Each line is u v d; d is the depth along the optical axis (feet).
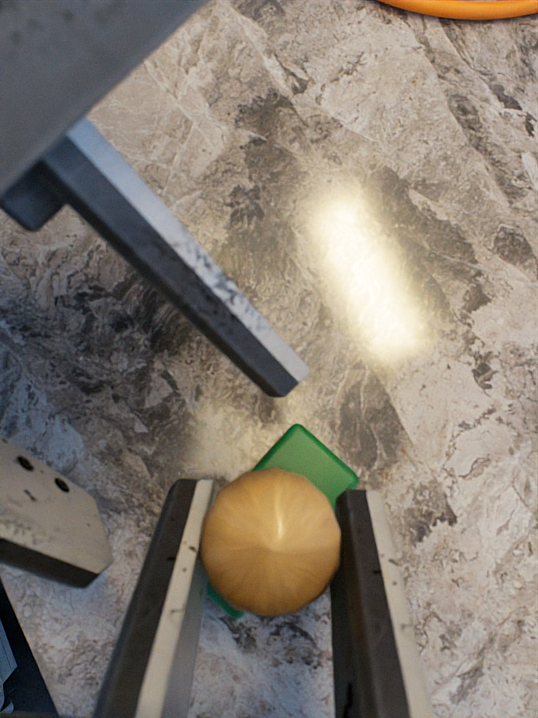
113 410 0.535
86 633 0.501
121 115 0.588
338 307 0.557
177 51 0.602
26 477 0.352
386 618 0.294
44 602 0.505
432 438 0.537
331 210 0.574
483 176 0.584
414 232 0.572
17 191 0.252
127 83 0.594
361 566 0.330
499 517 0.526
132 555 0.513
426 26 0.613
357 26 0.612
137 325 0.550
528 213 0.578
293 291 0.559
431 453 0.535
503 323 0.558
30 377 0.539
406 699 0.251
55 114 0.187
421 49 0.608
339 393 0.543
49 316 0.550
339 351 0.550
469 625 0.509
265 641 0.503
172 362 0.544
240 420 0.536
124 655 0.265
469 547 0.521
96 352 0.545
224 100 0.593
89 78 0.187
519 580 0.517
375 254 0.567
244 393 0.541
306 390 0.543
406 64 0.605
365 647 0.279
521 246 0.572
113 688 0.249
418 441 0.536
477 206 0.578
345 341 0.551
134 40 0.188
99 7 0.179
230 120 0.589
